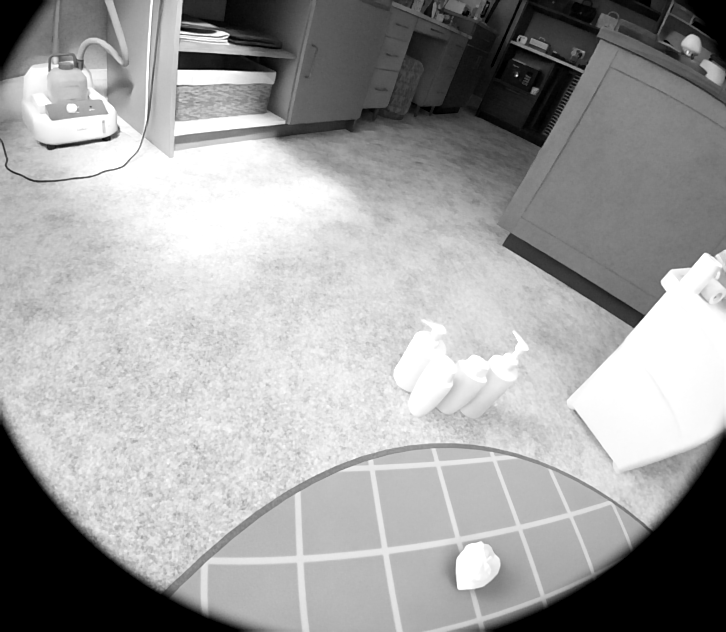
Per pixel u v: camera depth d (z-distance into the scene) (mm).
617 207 1200
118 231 907
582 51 3575
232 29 1369
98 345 645
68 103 1087
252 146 1580
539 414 845
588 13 3204
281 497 540
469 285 1212
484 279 1273
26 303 650
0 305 619
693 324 622
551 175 1297
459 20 2969
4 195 858
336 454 632
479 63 3341
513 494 652
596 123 1154
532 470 706
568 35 3603
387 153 2058
